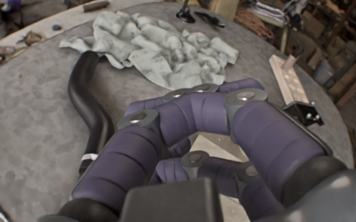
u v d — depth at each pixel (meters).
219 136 0.477
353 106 3.111
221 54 0.705
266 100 0.102
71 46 0.512
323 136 0.690
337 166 0.053
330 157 0.057
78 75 0.429
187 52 0.643
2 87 0.392
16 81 0.415
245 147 0.090
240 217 0.374
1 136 0.334
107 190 0.071
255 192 0.113
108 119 0.391
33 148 0.349
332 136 0.715
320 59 3.104
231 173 0.132
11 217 0.265
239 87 0.130
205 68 0.619
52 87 0.443
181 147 0.182
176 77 0.587
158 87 0.552
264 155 0.075
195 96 0.125
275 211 0.097
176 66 0.568
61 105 0.425
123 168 0.082
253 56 0.847
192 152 0.161
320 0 6.654
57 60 0.494
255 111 0.092
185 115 0.120
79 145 0.389
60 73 0.474
